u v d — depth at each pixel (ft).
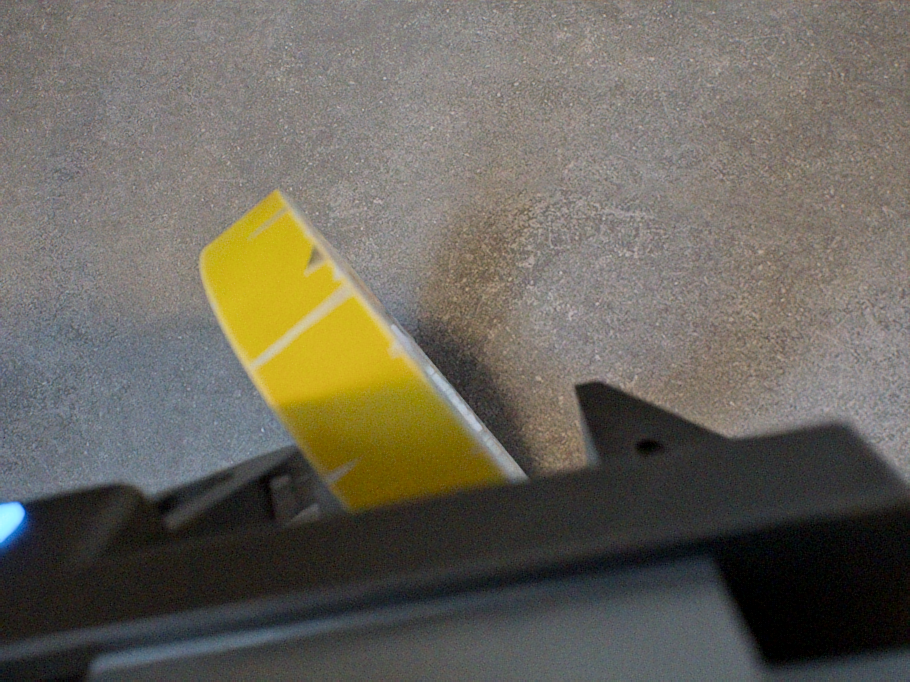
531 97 0.707
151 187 0.765
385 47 0.755
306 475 0.293
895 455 0.564
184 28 0.813
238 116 0.768
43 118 0.818
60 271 0.759
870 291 0.600
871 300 0.598
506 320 0.653
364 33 0.765
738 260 0.627
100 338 0.729
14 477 0.706
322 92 0.755
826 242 0.617
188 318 0.715
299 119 0.752
